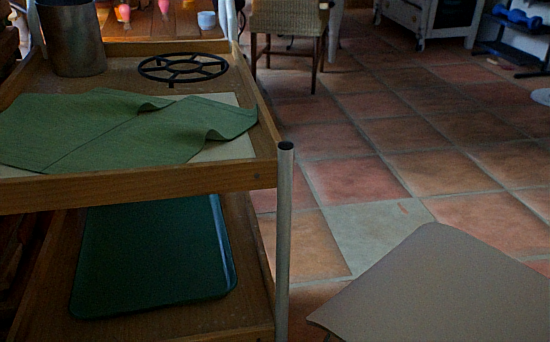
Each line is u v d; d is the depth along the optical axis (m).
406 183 2.151
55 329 0.825
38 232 1.114
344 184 2.138
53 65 0.969
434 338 0.873
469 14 3.826
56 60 0.955
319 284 1.591
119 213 1.106
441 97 3.049
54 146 0.706
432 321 0.906
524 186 2.139
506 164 2.306
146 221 1.079
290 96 3.065
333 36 3.560
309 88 3.190
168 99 0.869
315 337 1.405
